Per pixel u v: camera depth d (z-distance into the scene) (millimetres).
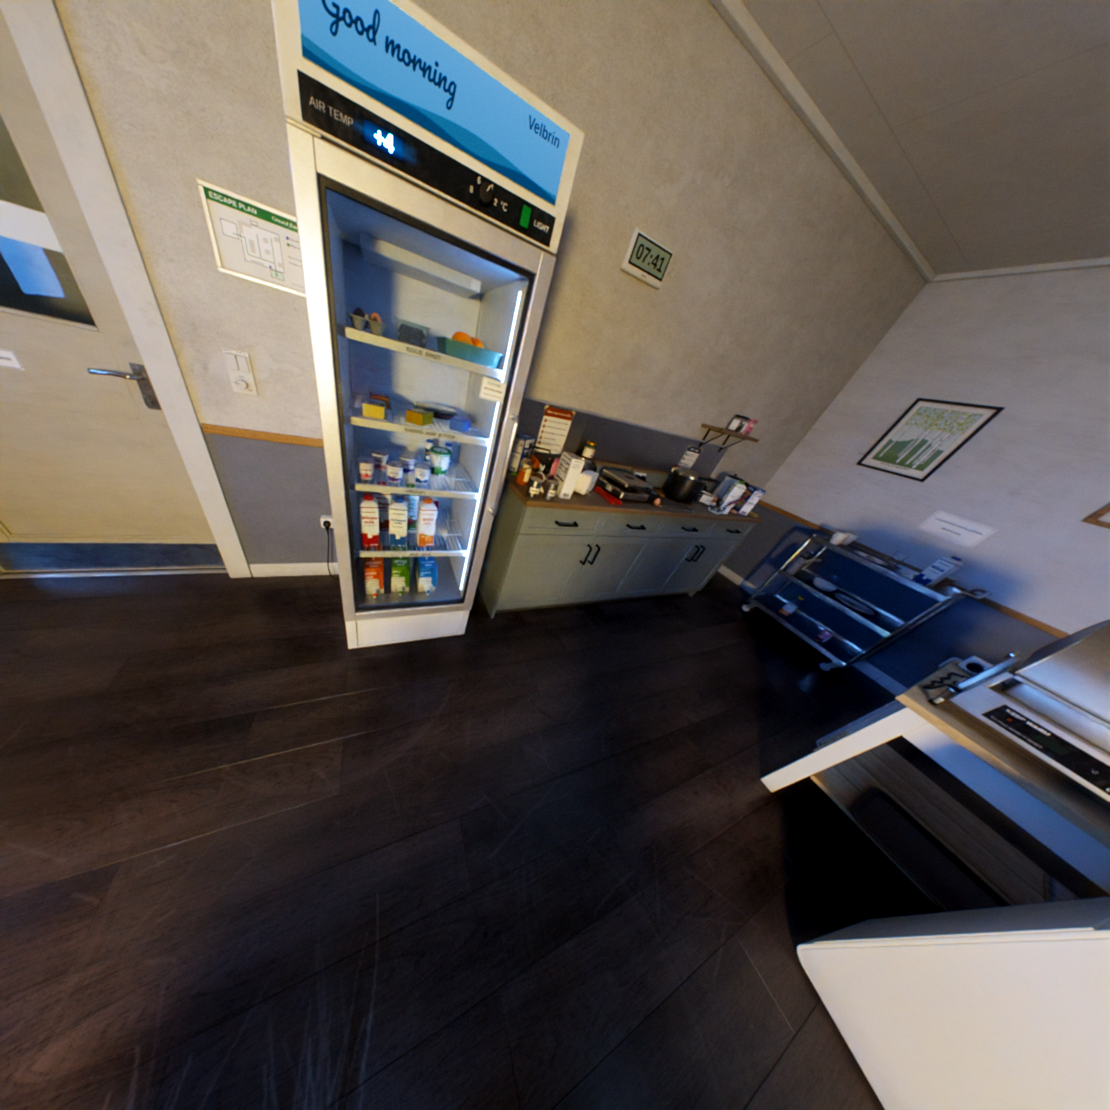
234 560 1625
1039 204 1404
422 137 587
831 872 1174
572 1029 750
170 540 1537
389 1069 656
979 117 1151
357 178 589
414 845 958
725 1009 833
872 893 1147
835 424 2529
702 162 1276
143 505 1416
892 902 1138
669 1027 787
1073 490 1665
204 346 1111
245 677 1259
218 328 1096
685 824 1192
